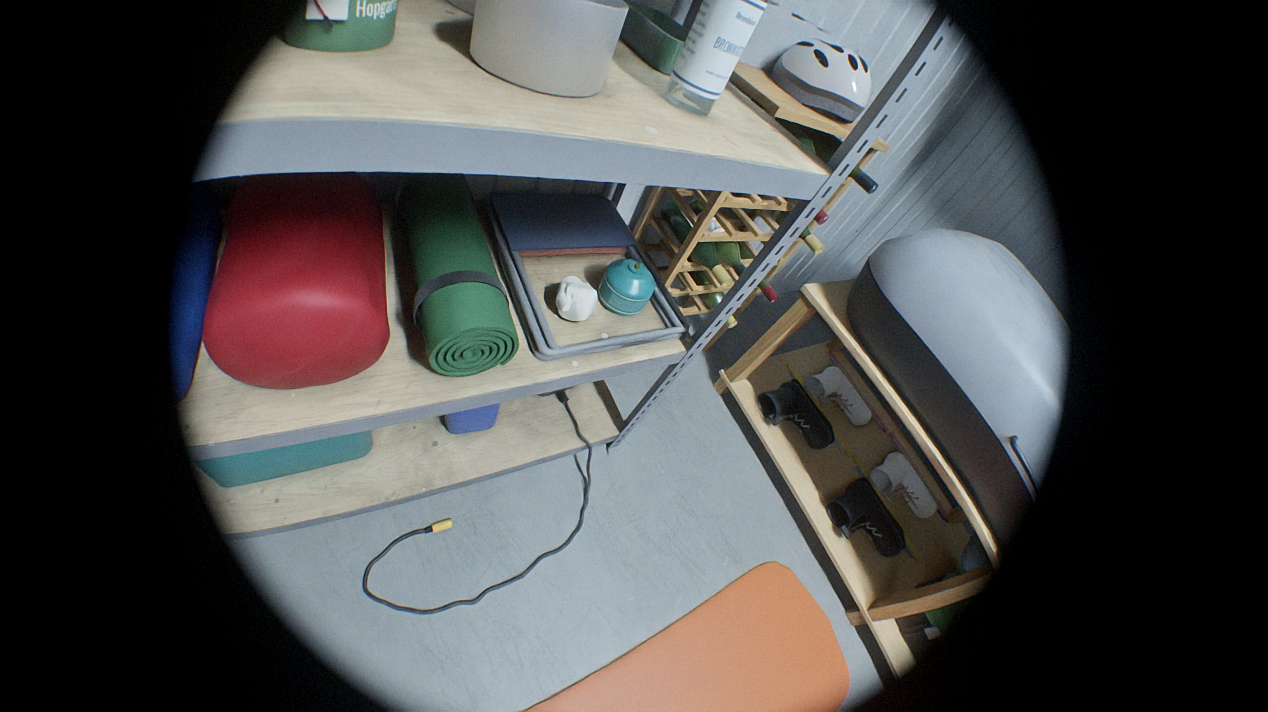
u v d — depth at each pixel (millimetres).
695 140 406
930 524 1314
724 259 1058
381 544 829
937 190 1520
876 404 1644
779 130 569
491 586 852
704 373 1523
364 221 541
